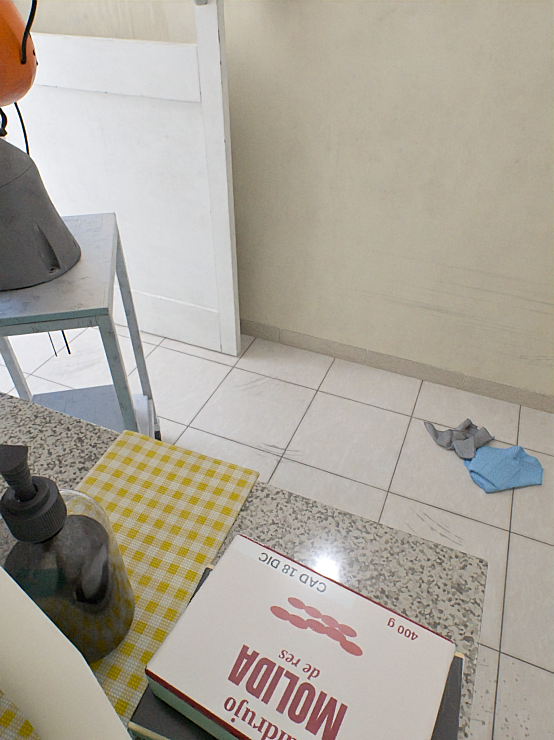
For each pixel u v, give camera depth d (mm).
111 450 491
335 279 1844
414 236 1633
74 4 1619
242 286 2032
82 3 1607
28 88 846
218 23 1331
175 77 1460
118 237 1229
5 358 1378
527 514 1493
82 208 1918
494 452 1655
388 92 1418
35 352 2079
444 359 1864
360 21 1344
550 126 1317
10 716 323
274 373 1980
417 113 1420
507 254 1552
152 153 1657
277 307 2026
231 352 2043
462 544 1419
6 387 1916
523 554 1396
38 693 64
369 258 1741
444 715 312
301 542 420
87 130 1703
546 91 1277
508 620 1260
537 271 1547
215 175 1597
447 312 1747
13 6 768
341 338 1992
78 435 511
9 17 753
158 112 1562
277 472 1611
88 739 69
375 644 310
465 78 1328
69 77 1594
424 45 1320
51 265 985
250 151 1680
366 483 1578
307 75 1474
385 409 1828
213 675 297
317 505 448
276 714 282
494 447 1687
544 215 1448
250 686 293
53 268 980
